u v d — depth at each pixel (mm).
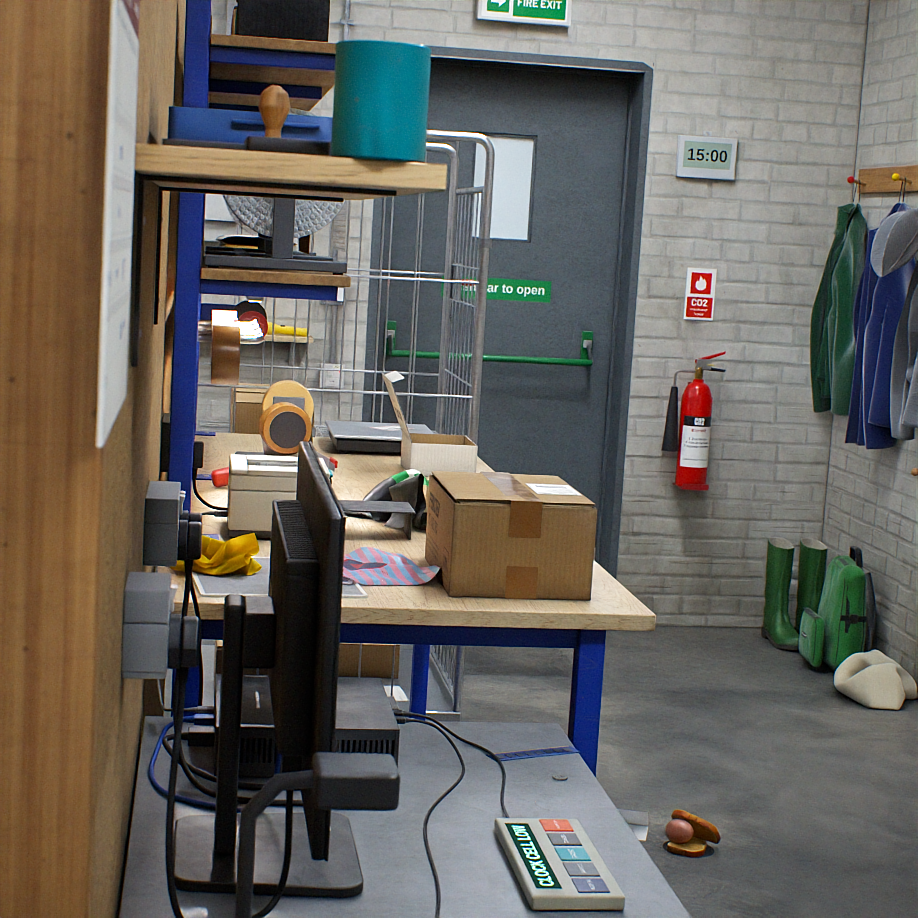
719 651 6241
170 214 2932
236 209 2916
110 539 1319
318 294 2904
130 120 1205
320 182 1432
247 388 4896
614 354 6595
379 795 1513
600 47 6274
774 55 6368
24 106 1130
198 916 1729
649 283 6418
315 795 1508
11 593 1172
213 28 6068
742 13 6331
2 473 1160
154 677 1636
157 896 1774
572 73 6440
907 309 5629
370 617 2498
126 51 1112
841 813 4512
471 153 6442
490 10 6147
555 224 6524
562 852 1916
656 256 6410
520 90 6436
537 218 6511
